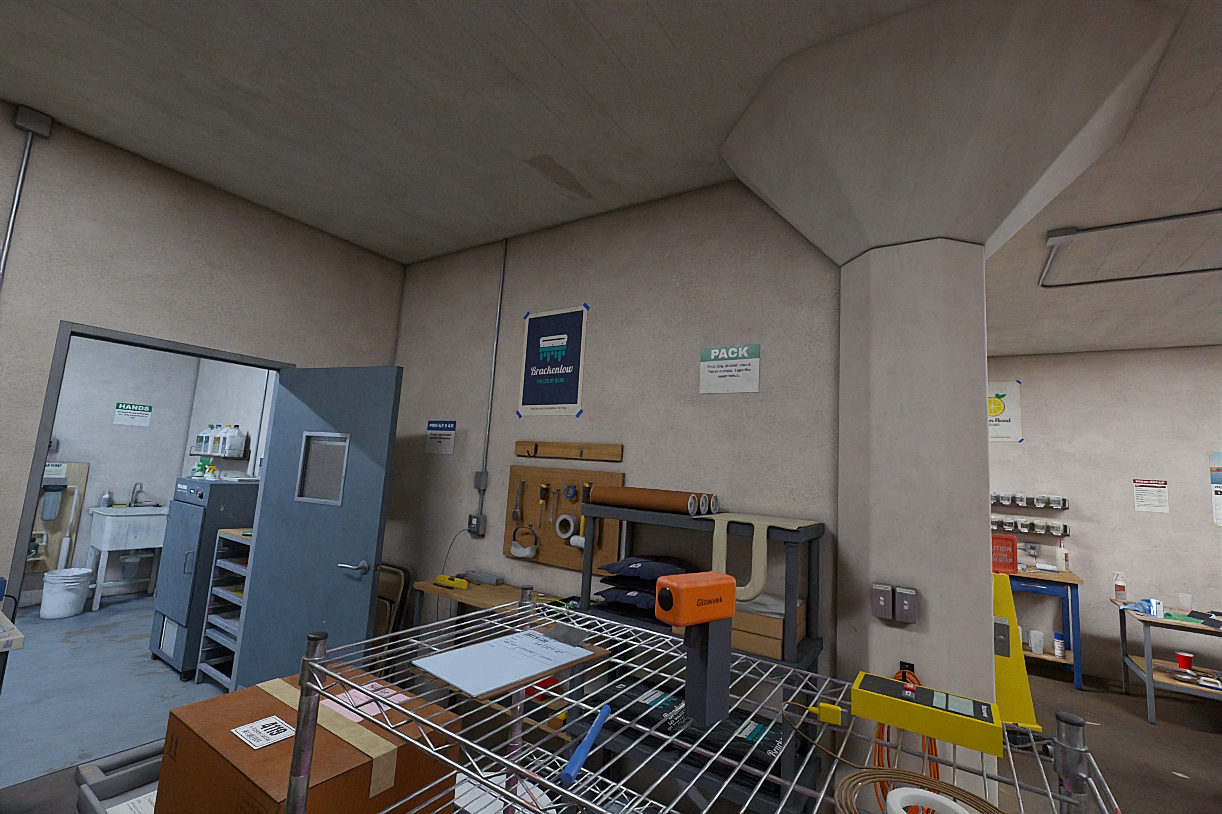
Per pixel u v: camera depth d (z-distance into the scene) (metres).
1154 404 4.676
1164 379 4.663
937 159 1.696
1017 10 1.435
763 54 1.723
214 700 1.085
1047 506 4.867
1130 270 3.162
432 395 3.473
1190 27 1.527
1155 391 4.684
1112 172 2.226
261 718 1.025
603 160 2.377
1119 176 2.251
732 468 2.273
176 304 2.708
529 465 2.918
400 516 3.482
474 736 2.867
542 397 2.933
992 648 1.681
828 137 1.799
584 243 2.921
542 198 2.753
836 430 2.062
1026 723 3.246
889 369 1.844
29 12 1.744
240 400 5.080
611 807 2.198
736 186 2.451
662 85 1.891
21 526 2.249
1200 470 4.466
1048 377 5.110
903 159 1.737
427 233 3.278
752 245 2.365
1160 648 4.451
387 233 3.316
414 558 3.346
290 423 3.010
